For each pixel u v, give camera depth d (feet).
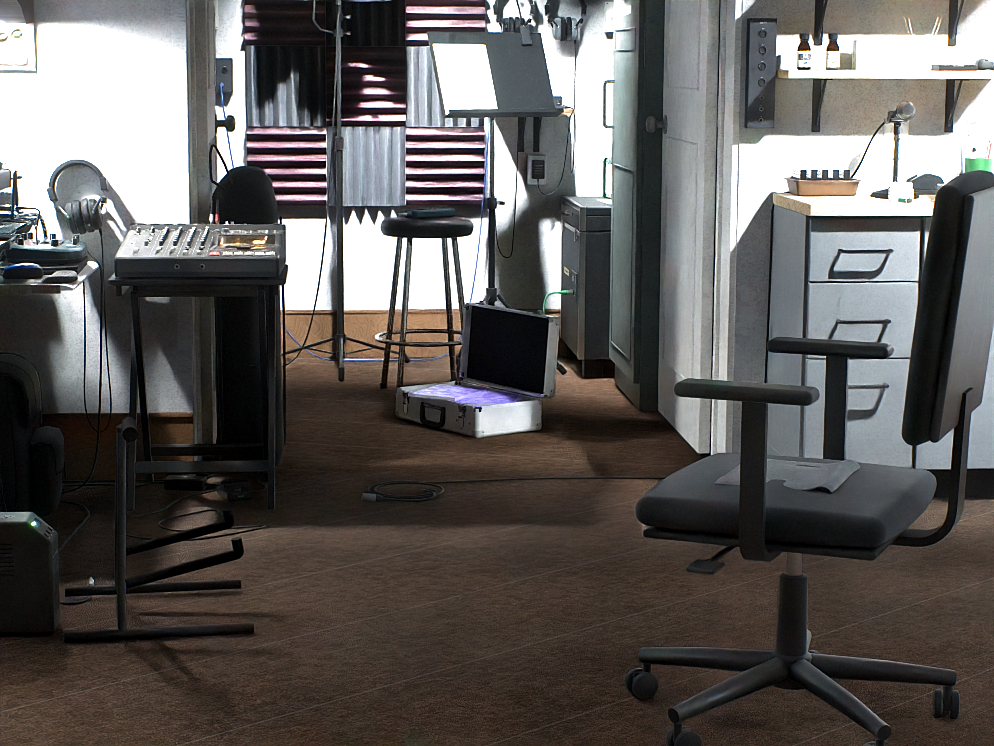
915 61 17.979
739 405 18.736
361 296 25.870
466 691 12.259
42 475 16.256
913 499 11.161
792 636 11.547
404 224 22.452
